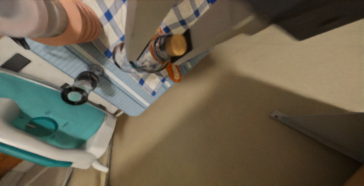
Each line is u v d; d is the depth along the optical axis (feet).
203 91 1.299
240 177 0.654
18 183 3.278
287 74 0.910
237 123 0.863
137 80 1.073
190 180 0.777
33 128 0.712
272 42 1.234
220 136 0.866
